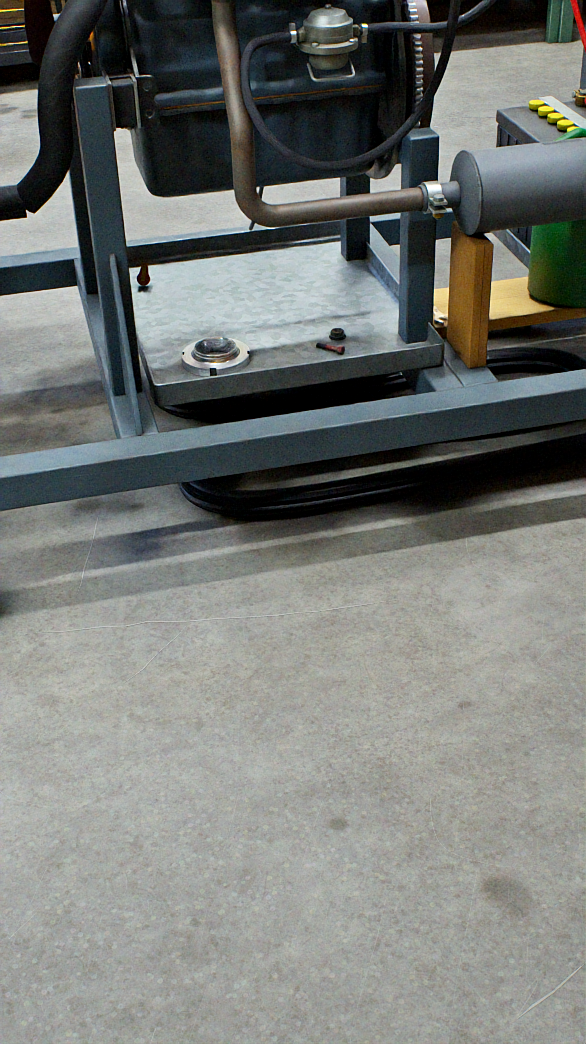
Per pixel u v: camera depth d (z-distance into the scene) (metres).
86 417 2.063
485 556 1.712
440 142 3.125
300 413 1.641
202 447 1.584
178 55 1.568
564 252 1.778
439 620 1.604
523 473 1.878
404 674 1.523
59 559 1.742
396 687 1.504
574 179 1.600
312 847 1.309
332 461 1.925
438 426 1.649
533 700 1.478
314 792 1.372
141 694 1.510
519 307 1.835
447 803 1.352
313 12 1.517
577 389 1.669
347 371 1.700
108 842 1.324
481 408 1.650
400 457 1.928
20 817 1.357
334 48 1.510
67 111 1.480
